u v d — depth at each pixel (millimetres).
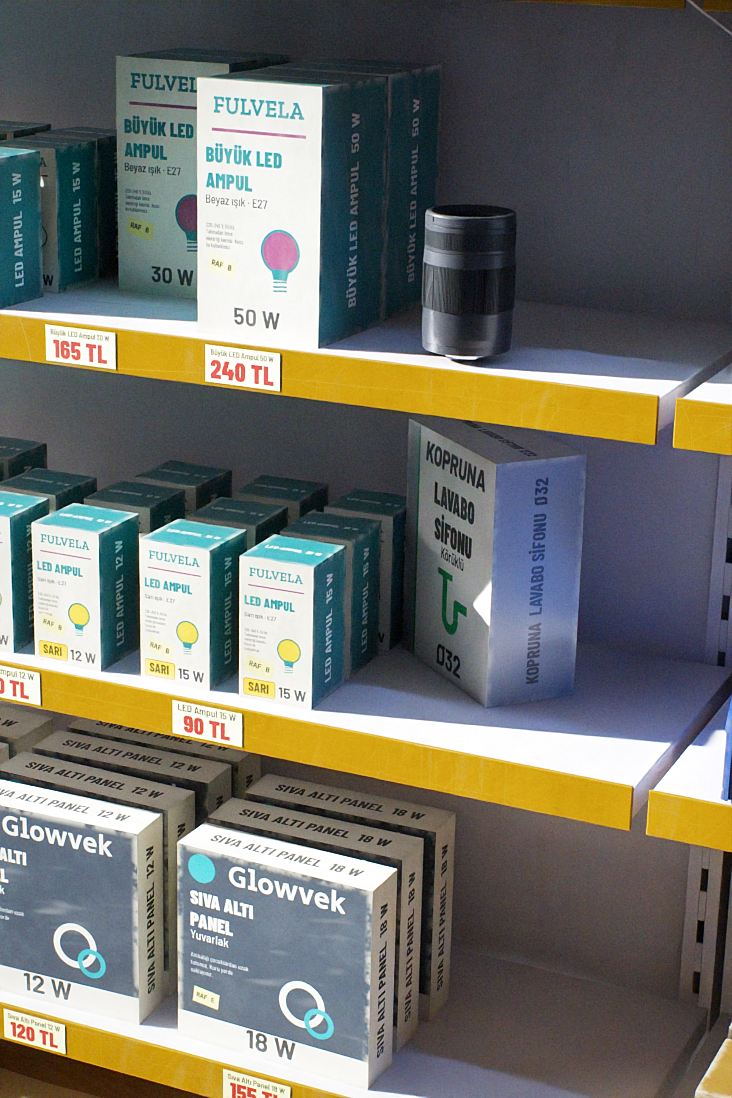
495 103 1753
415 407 1530
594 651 1813
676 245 1722
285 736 1654
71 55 1906
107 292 1765
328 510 1791
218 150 1574
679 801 1528
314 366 1555
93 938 1825
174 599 1698
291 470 1928
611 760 1594
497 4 1729
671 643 1818
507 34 1733
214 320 1615
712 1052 1811
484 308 1521
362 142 1591
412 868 1766
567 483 1656
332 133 1547
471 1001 1883
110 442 2002
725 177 1690
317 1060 1758
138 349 1614
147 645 1721
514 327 1669
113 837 1787
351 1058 1741
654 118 1701
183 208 1729
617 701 1706
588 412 1476
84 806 1825
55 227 1738
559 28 1713
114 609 1747
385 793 1980
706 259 1714
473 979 1920
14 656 1771
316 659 1669
